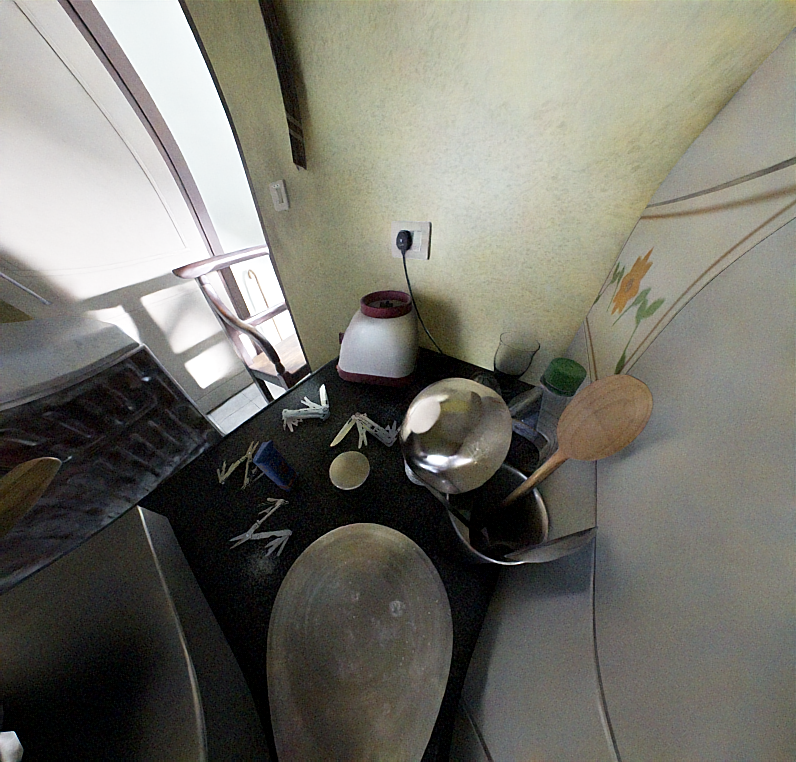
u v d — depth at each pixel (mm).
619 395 128
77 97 742
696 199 168
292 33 371
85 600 191
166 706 147
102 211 826
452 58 281
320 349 1103
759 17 197
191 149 1057
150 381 756
